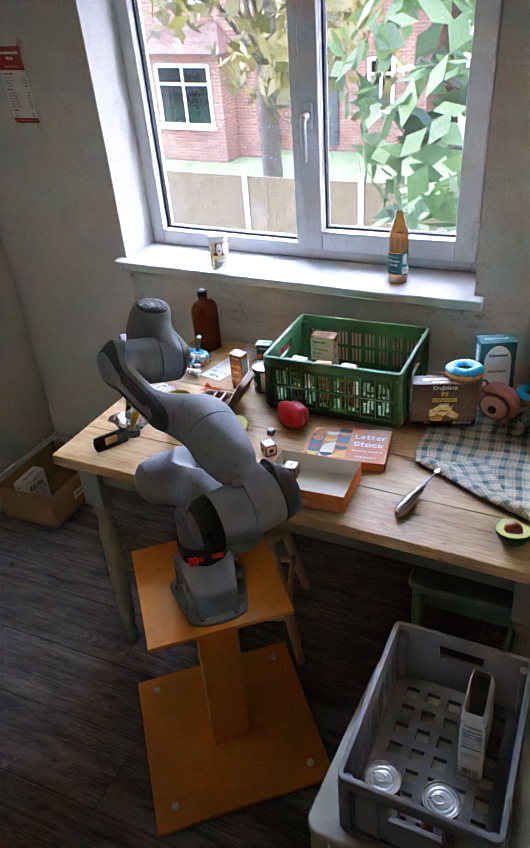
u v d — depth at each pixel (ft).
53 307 9.551
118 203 8.349
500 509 5.676
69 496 9.791
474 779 4.896
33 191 8.736
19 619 8.422
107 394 9.948
